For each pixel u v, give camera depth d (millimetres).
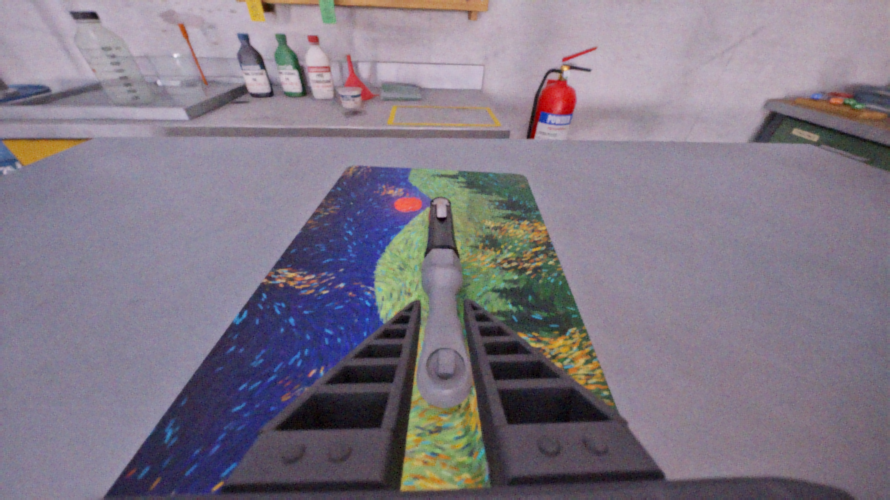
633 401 212
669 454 186
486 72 1110
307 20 977
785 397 217
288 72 883
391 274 302
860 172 582
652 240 370
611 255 344
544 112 1080
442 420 195
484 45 1054
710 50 1104
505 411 82
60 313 253
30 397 198
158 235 344
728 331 263
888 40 1111
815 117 1069
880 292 309
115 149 541
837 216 436
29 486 161
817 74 1180
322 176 480
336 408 81
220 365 219
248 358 224
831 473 179
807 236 390
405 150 582
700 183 510
